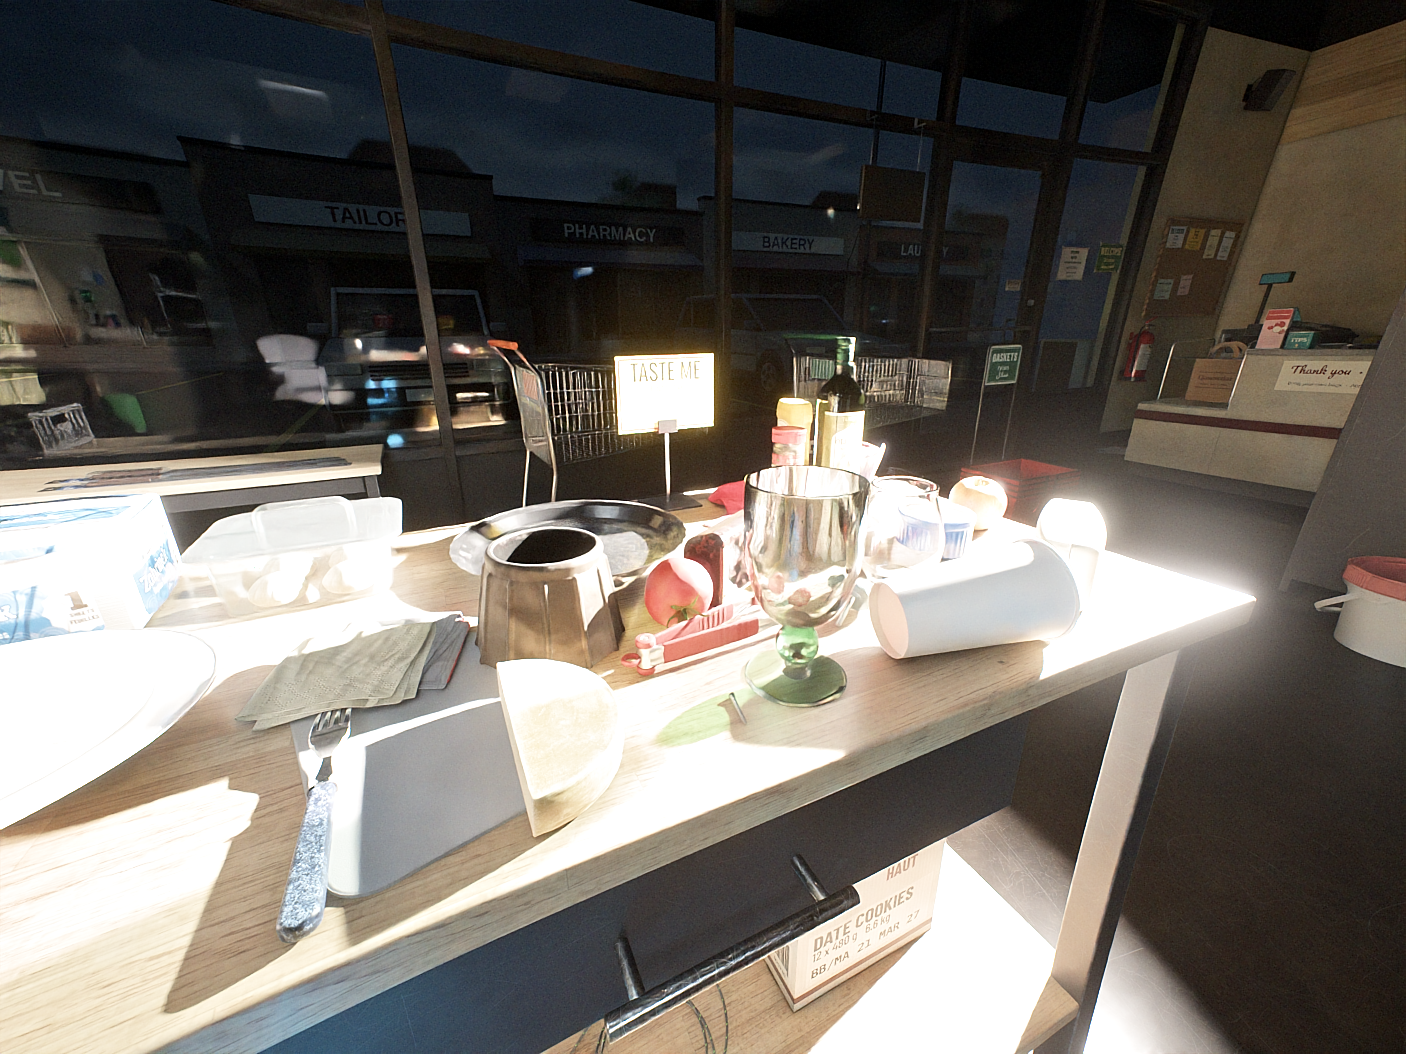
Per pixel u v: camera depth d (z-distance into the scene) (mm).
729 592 561
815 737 386
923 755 430
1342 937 1085
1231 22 4244
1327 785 1414
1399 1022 969
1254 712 1657
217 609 570
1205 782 1409
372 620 515
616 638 496
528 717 359
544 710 365
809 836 398
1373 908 1139
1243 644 1993
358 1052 289
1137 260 4617
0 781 333
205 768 368
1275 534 2981
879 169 3295
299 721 404
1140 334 4746
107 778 364
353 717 407
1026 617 451
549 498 3125
